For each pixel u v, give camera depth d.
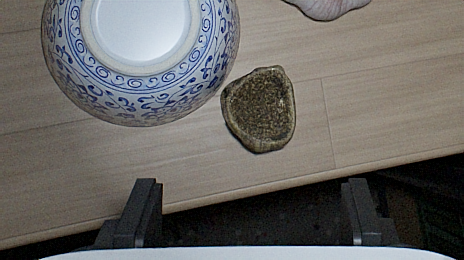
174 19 0.333
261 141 0.358
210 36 0.340
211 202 0.379
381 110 0.400
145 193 0.234
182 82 0.337
